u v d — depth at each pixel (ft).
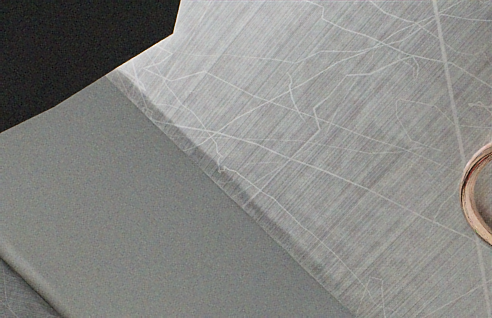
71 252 0.932
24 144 0.972
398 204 0.715
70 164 0.997
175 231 1.037
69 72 0.431
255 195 0.736
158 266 0.993
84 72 0.437
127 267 0.966
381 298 0.741
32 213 0.929
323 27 0.686
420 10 0.668
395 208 0.716
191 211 1.070
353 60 0.689
